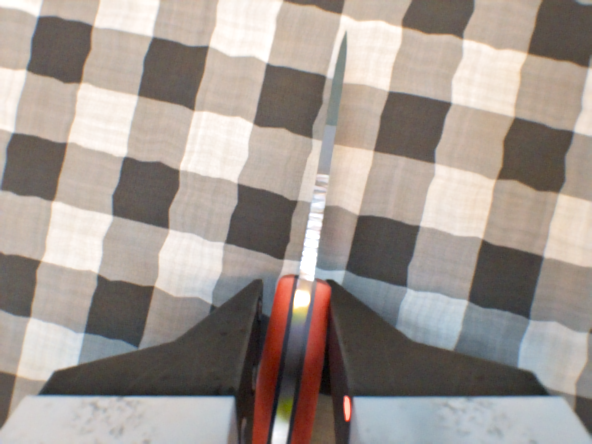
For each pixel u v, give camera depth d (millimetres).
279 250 140
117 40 142
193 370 79
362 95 138
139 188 142
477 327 137
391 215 138
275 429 114
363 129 138
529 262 135
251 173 140
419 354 85
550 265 135
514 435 64
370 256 138
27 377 145
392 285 138
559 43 134
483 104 136
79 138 143
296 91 139
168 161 142
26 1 144
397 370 79
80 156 143
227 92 140
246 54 140
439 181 137
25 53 144
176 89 141
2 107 145
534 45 135
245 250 141
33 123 144
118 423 66
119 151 143
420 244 137
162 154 142
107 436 64
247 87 140
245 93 140
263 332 141
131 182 143
